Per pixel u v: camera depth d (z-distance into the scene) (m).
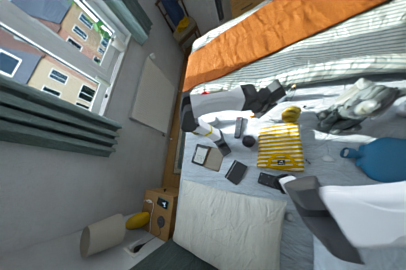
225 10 1.607
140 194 1.317
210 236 0.484
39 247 0.622
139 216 0.840
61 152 0.744
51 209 0.700
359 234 0.100
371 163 0.362
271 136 0.543
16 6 0.606
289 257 0.438
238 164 0.616
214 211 0.507
